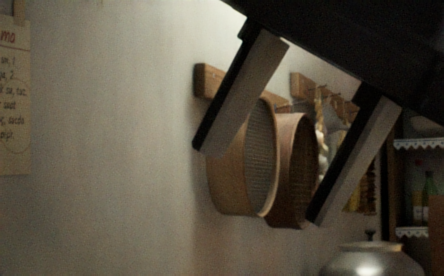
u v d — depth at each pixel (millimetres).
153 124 1373
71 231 1098
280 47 397
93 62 1187
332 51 355
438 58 344
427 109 346
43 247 1028
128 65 1296
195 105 1555
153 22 1394
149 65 1370
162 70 1420
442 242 894
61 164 1086
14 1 995
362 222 3038
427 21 349
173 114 1454
